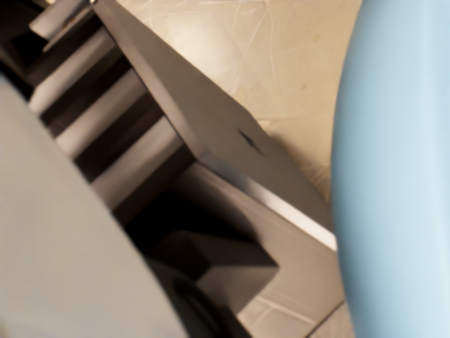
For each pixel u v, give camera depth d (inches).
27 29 5.30
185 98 4.69
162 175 4.09
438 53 3.06
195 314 3.21
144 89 4.60
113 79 4.72
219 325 3.38
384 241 2.96
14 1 5.01
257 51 7.69
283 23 7.69
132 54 4.63
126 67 4.73
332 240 5.40
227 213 4.49
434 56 3.05
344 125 3.46
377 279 2.99
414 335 2.77
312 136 6.94
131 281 1.99
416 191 2.85
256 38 7.77
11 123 2.07
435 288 2.69
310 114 7.06
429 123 2.90
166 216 4.19
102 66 4.69
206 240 3.82
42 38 5.49
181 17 8.41
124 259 2.09
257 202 4.60
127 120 4.39
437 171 2.82
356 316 3.24
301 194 5.66
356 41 3.62
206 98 5.44
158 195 4.04
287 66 7.43
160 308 2.05
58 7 5.23
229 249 4.07
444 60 3.06
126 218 4.07
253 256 4.42
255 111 7.37
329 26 7.41
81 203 2.12
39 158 2.06
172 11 8.52
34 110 4.95
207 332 3.15
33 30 5.35
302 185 6.11
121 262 2.03
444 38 3.11
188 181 4.11
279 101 7.29
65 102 4.69
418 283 2.76
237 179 4.35
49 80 5.02
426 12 3.15
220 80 7.75
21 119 2.23
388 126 3.07
